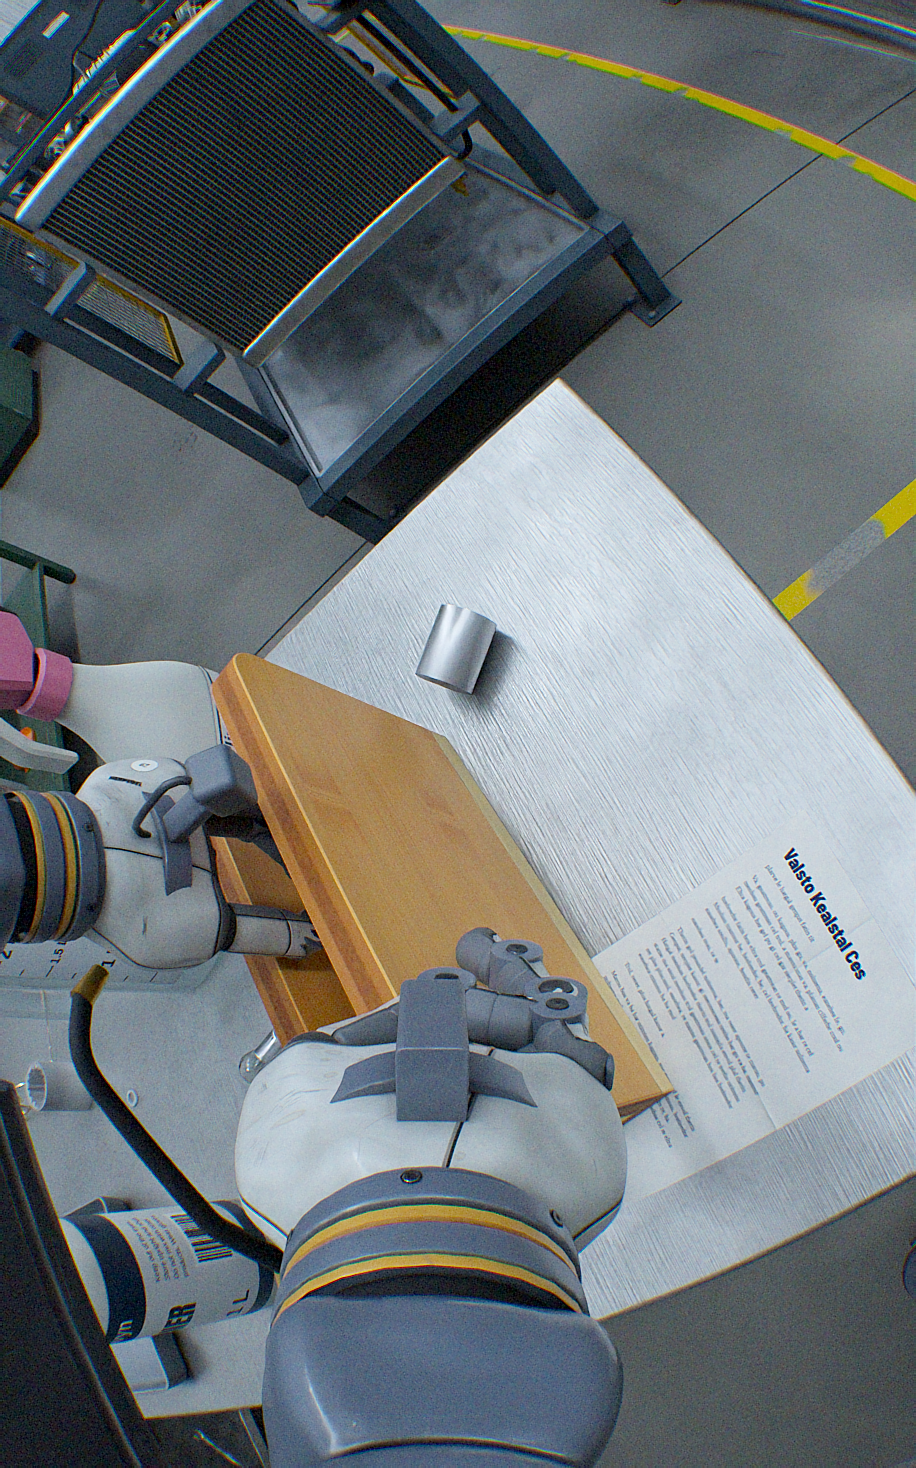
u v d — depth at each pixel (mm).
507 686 503
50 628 2971
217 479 2470
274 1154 168
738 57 1628
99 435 3198
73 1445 125
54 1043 724
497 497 542
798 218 1437
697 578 442
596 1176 167
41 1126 716
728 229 1543
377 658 573
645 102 1792
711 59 1685
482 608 528
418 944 317
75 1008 328
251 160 1171
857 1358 929
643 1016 405
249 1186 167
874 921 347
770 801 392
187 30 909
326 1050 192
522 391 1790
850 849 362
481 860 420
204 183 1172
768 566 1355
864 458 1276
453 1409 90
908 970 332
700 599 439
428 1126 161
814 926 364
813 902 367
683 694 433
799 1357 984
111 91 1190
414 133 1230
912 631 1178
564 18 2145
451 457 1872
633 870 428
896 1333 908
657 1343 1127
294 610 2071
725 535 1417
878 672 1202
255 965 395
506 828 480
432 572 561
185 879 322
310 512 2134
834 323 1351
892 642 1196
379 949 295
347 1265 122
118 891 303
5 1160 180
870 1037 334
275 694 386
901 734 1161
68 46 1875
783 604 1324
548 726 479
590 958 430
